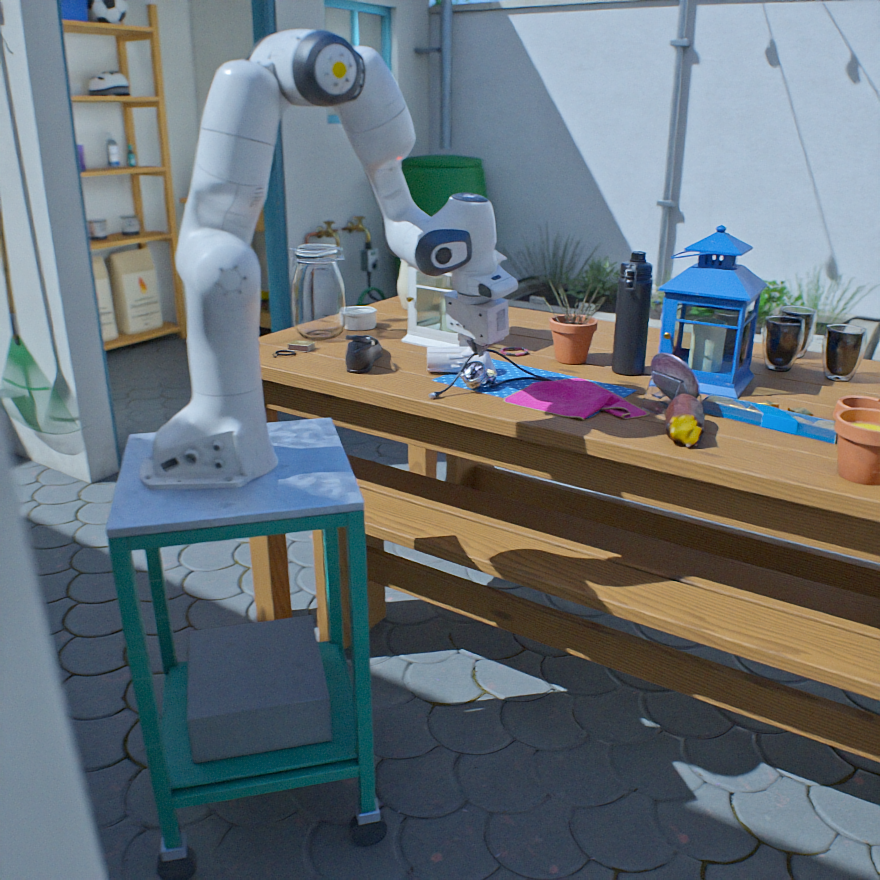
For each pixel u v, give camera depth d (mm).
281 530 1215
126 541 1156
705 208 3697
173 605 2242
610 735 1776
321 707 1419
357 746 1409
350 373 1757
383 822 1481
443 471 3112
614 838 1513
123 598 1186
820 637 1373
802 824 1536
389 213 1490
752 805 1584
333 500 1233
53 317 2786
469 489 1925
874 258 3376
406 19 3980
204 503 1219
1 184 2722
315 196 3698
